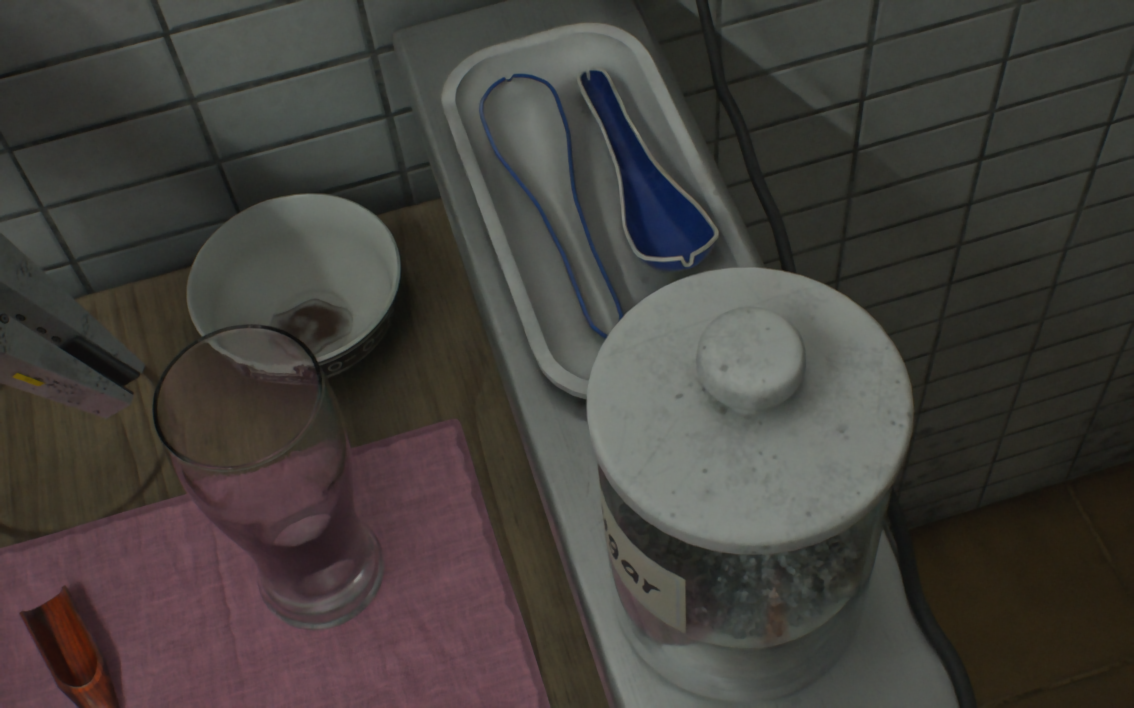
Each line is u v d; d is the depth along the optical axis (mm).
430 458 801
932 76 975
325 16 787
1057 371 1373
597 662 596
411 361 837
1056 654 1483
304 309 852
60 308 617
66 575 777
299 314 850
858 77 954
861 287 1158
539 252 693
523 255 688
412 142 883
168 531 788
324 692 732
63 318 616
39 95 774
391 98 849
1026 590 1522
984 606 1516
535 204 686
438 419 815
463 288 863
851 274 1139
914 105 994
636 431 473
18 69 757
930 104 999
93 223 860
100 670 731
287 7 775
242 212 834
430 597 756
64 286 895
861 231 1096
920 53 953
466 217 712
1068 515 1565
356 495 791
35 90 771
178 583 771
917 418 1366
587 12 782
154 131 817
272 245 854
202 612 761
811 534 452
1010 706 1458
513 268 676
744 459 463
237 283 846
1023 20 957
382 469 799
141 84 788
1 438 828
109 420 830
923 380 1310
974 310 1238
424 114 751
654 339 491
